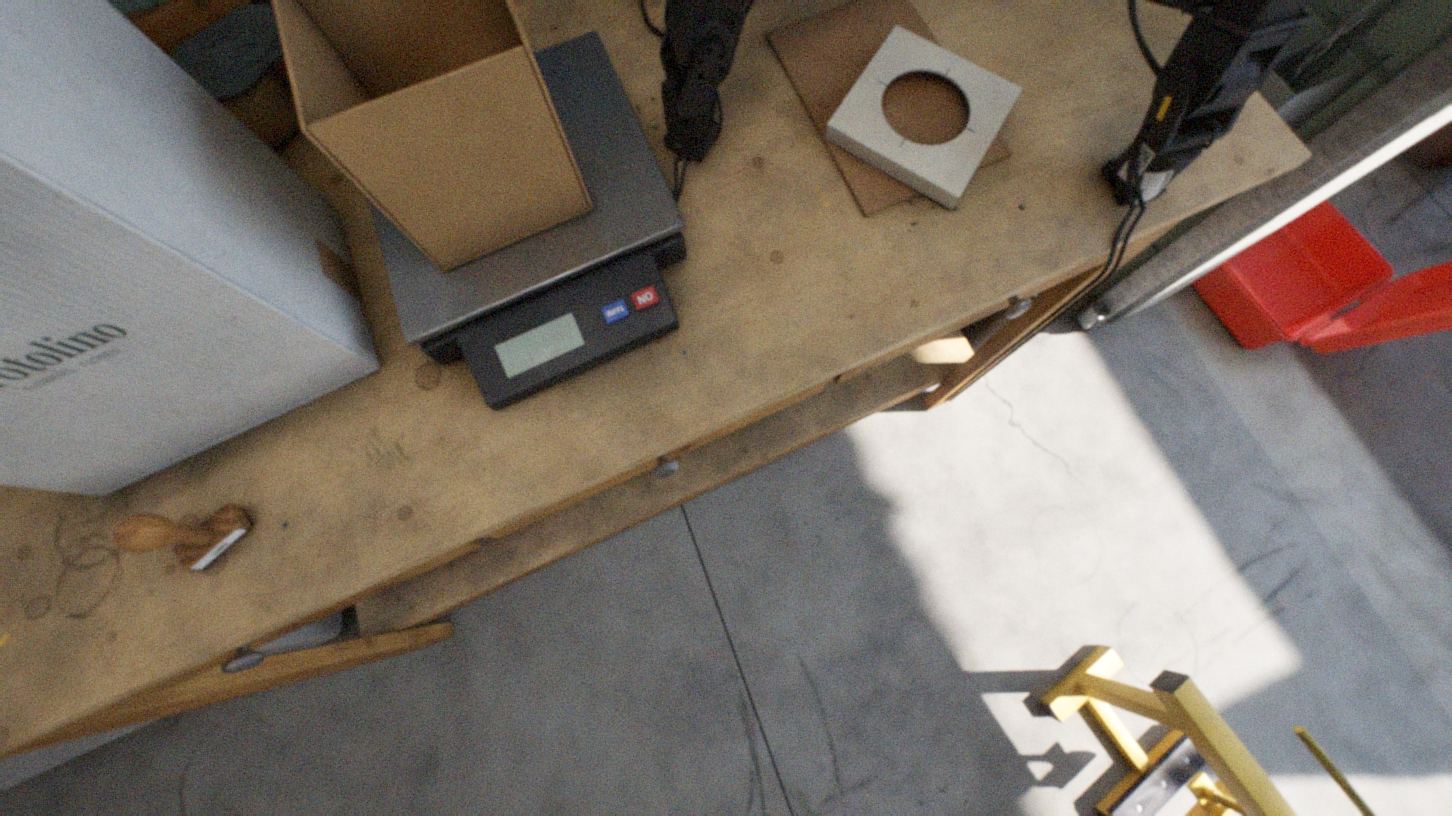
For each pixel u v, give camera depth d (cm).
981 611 122.5
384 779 114.0
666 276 50.4
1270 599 122.6
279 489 44.8
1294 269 146.2
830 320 48.9
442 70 43.9
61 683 40.7
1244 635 120.5
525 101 34.3
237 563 43.1
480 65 31.1
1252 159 53.6
